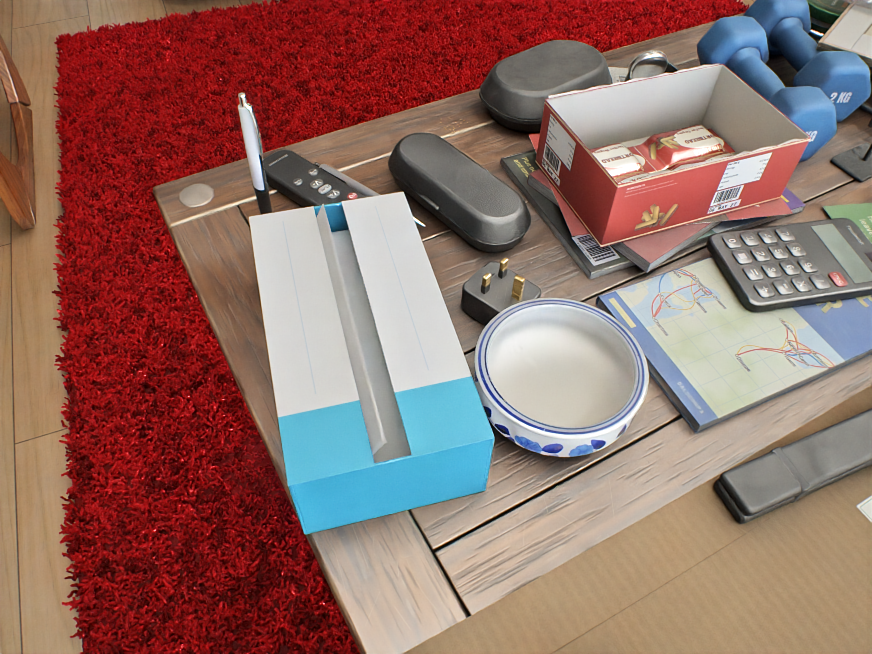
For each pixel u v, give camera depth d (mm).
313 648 772
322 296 470
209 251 595
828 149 711
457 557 428
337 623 783
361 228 515
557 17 1719
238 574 820
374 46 1612
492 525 442
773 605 405
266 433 481
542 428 436
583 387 501
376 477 401
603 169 538
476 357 471
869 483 457
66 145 1344
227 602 807
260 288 474
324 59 1573
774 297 544
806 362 517
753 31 735
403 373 431
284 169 642
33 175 1320
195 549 832
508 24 1696
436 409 414
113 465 917
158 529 856
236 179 658
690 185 559
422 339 448
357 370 427
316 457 392
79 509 876
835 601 407
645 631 395
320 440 399
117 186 1269
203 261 587
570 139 574
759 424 494
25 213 1185
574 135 566
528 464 471
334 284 475
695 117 683
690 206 581
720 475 441
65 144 1352
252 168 544
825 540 431
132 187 1273
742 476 436
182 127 1387
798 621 399
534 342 523
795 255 573
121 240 1180
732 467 463
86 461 909
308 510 410
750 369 511
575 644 390
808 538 432
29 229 1234
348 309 452
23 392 1010
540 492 459
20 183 1208
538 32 1661
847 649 389
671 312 546
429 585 416
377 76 1522
